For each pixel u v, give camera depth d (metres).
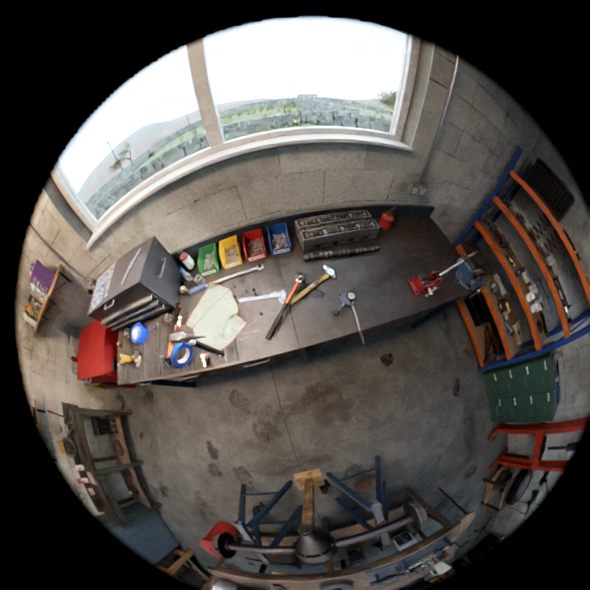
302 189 0.791
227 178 0.605
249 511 0.962
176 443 1.201
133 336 0.680
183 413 1.343
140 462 0.947
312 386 1.496
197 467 1.123
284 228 0.935
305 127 0.540
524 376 0.794
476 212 1.105
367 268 0.872
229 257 0.888
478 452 1.064
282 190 0.767
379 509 0.538
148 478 0.905
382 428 1.334
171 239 0.767
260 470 1.181
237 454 1.232
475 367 1.490
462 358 1.542
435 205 1.030
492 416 1.188
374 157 0.657
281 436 1.323
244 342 0.732
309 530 0.459
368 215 0.910
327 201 0.904
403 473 1.128
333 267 0.872
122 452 0.825
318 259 0.891
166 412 1.323
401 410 1.388
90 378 0.580
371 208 0.957
